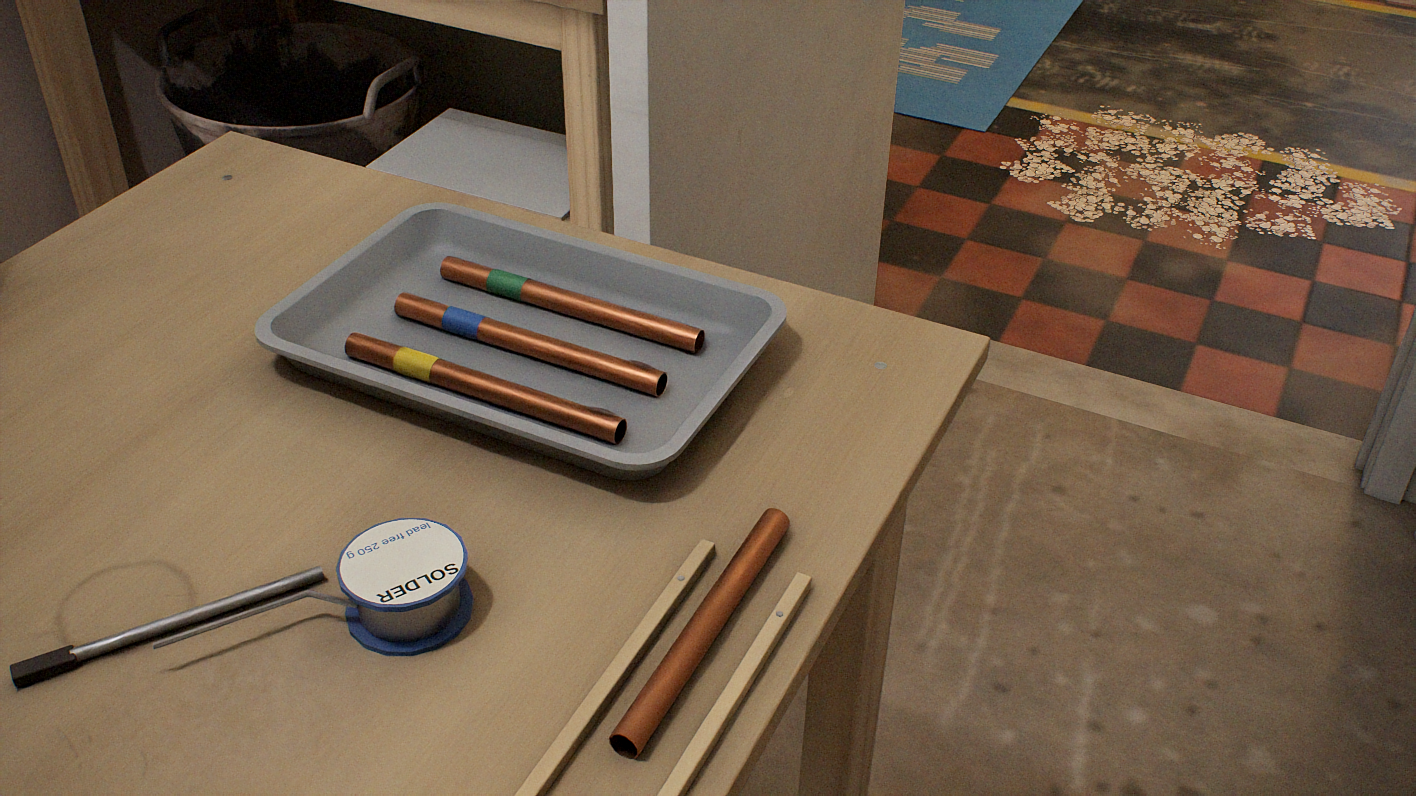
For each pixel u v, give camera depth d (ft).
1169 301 8.075
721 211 4.902
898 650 5.873
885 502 2.378
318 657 2.078
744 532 2.312
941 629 5.973
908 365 2.701
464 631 2.125
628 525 2.322
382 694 2.023
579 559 2.255
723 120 4.689
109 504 2.343
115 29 7.098
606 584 2.210
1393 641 5.959
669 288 2.787
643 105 4.104
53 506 2.337
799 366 2.692
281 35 7.329
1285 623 6.034
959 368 2.695
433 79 7.991
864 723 3.261
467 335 2.707
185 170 3.286
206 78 7.177
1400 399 6.406
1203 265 8.402
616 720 1.992
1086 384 7.411
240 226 3.083
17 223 6.885
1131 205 8.981
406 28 7.874
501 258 2.934
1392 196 9.133
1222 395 7.352
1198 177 9.295
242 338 2.738
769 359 2.709
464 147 6.187
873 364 2.702
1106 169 9.362
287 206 3.157
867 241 6.968
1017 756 5.439
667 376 2.592
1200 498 6.686
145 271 2.928
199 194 3.195
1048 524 6.520
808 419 2.559
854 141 6.263
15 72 6.632
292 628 2.124
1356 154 9.608
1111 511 6.600
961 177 9.249
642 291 2.815
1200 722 5.589
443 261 2.871
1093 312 7.970
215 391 2.599
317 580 2.192
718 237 4.944
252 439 2.487
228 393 2.594
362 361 2.660
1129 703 5.662
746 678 2.025
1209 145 9.675
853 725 3.163
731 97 4.702
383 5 5.320
